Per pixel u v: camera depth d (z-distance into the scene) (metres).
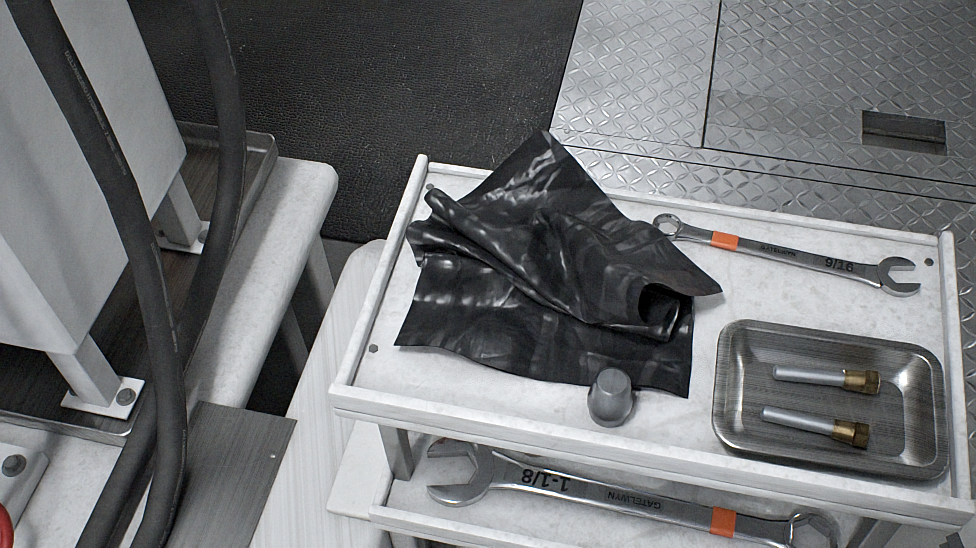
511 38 1.714
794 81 1.622
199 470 0.902
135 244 0.785
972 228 1.422
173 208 1.007
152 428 0.893
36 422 0.917
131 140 0.874
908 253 0.684
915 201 1.456
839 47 1.669
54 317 0.803
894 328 0.647
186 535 0.864
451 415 0.599
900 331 0.646
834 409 0.608
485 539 0.750
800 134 1.548
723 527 0.754
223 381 0.963
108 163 0.723
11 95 0.704
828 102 1.589
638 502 0.770
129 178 0.747
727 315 0.659
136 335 0.995
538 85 1.638
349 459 0.894
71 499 0.892
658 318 0.616
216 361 0.977
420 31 1.734
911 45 1.666
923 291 0.664
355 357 0.636
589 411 0.615
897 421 0.602
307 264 1.247
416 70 1.672
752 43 1.683
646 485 0.790
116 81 0.835
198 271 0.958
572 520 0.774
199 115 1.626
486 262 0.655
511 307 0.665
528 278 0.647
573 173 0.718
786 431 0.601
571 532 0.768
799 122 1.564
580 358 0.637
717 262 0.686
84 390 0.918
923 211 1.444
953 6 1.725
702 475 0.584
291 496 0.887
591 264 0.624
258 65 1.696
